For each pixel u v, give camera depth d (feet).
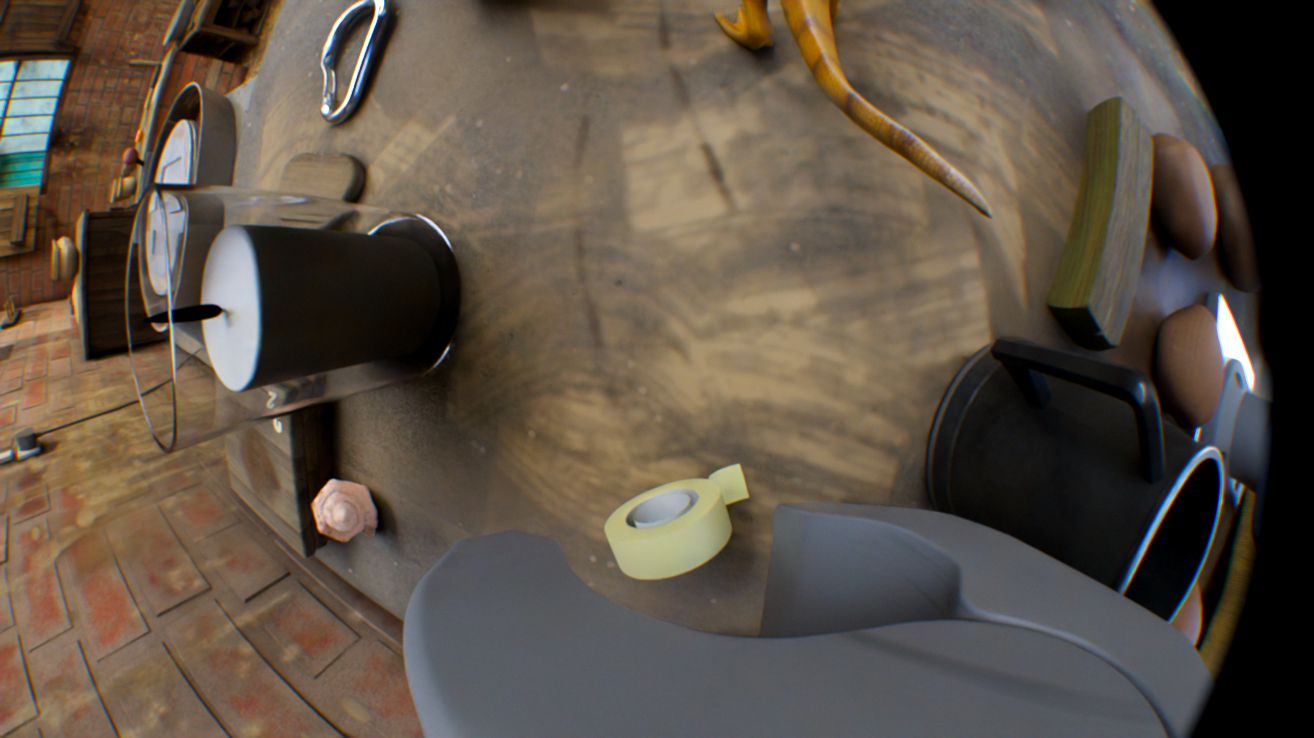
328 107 0.727
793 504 0.312
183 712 0.542
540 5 0.532
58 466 0.965
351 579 1.130
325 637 0.996
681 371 0.609
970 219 0.368
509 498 0.791
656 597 0.716
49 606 0.465
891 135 0.186
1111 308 0.195
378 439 0.906
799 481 0.572
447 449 0.825
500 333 0.716
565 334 0.670
